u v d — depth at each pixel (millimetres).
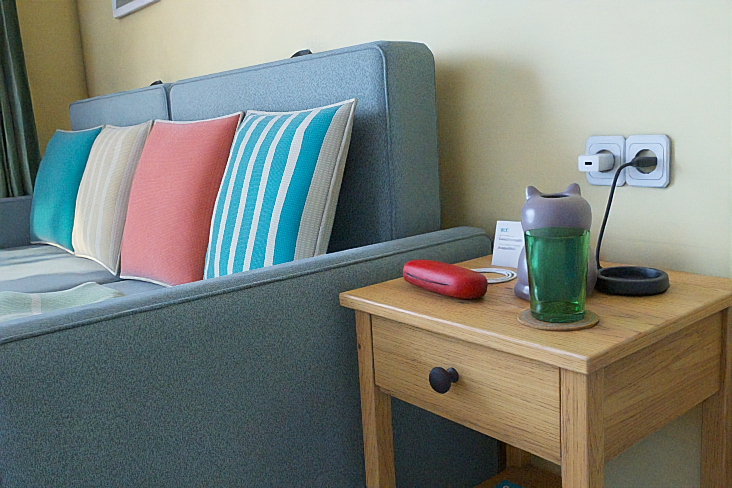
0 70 2634
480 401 845
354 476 1109
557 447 763
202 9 2099
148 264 1658
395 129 1229
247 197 1311
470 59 1307
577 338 748
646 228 1082
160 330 880
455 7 1316
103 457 845
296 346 1015
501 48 1247
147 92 2030
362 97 1253
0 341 769
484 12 1264
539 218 884
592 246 1163
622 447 794
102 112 2332
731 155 965
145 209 1686
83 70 3024
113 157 1945
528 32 1196
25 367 781
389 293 990
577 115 1146
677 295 889
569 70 1145
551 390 757
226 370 945
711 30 960
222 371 941
